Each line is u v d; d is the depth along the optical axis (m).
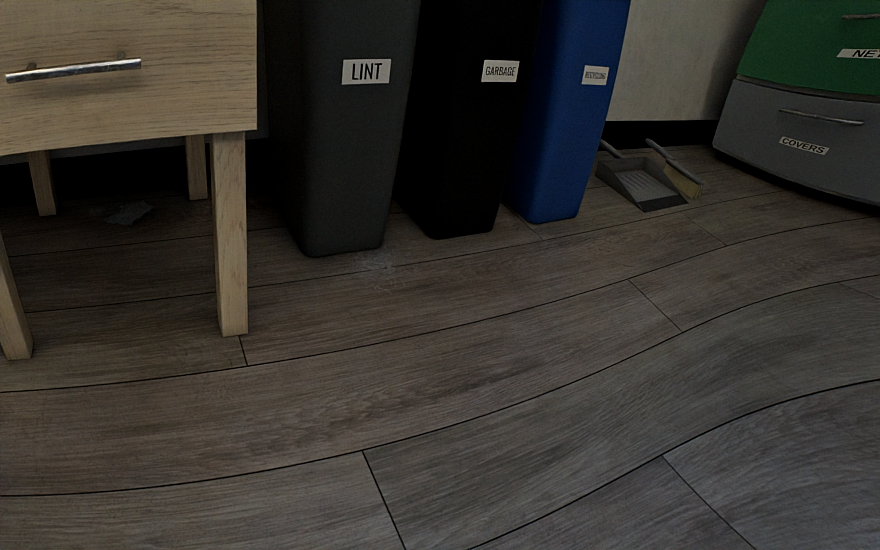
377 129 0.867
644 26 1.287
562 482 0.532
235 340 0.794
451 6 0.809
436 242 1.024
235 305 0.772
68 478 0.569
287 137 0.972
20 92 0.536
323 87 0.810
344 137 0.862
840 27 1.091
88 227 1.076
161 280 0.924
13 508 0.520
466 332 0.796
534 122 1.009
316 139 0.858
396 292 0.890
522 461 0.572
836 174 1.120
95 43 0.531
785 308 0.769
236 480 0.580
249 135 1.208
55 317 0.831
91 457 0.600
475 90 0.866
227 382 0.720
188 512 0.539
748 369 0.645
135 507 0.541
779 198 1.194
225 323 0.785
